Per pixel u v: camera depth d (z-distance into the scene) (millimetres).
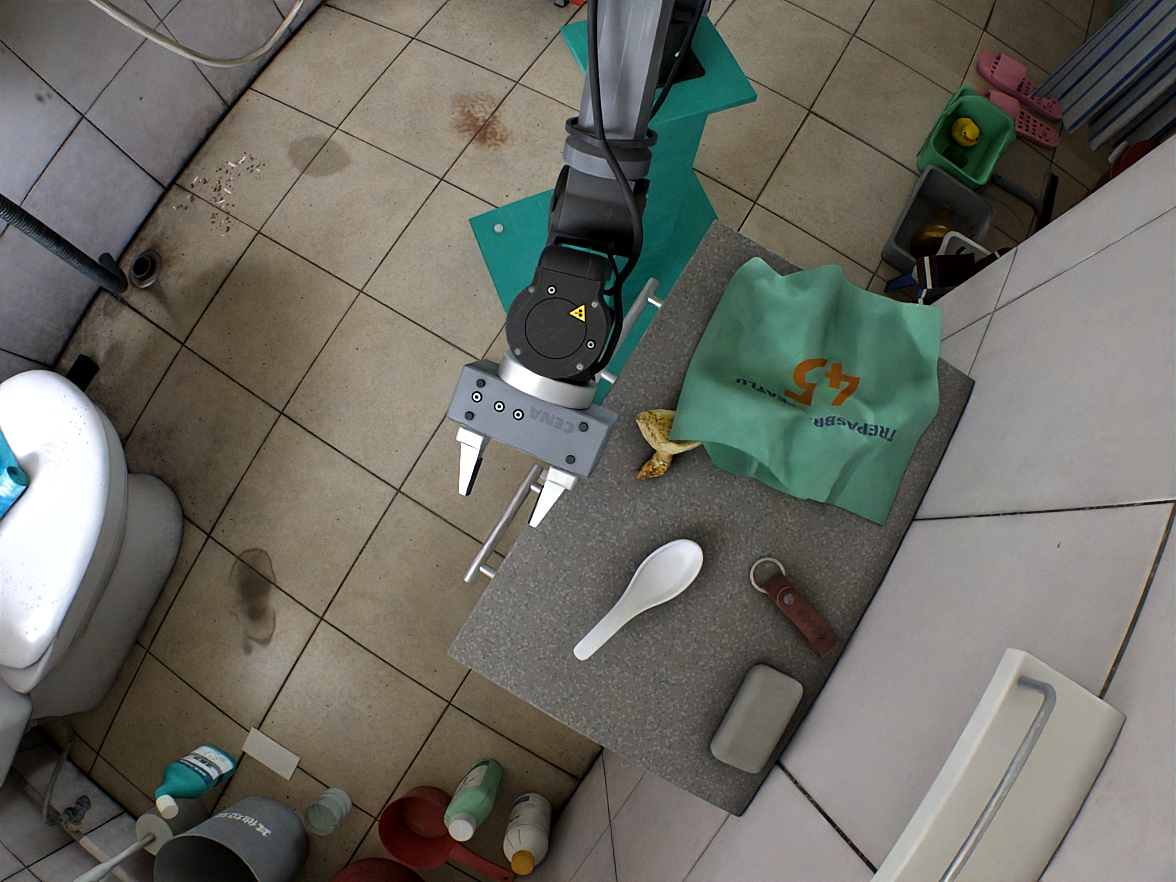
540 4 1437
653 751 541
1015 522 409
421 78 1407
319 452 1286
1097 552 310
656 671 551
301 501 1273
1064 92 1197
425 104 1396
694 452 578
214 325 1327
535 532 569
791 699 518
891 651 477
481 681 1223
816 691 547
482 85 1402
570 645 555
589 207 408
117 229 1300
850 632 554
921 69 1413
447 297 1329
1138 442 317
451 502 1271
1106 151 1387
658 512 571
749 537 567
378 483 1277
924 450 576
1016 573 377
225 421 1297
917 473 573
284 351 1317
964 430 562
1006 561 396
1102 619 280
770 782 528
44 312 1217
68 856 942
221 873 1084
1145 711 221
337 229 1354
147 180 1303
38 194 1047
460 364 1309
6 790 969
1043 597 338
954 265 976
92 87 1023
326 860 1168
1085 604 299
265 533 1264
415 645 1233
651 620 558
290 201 1365
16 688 855
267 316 1328
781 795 495
